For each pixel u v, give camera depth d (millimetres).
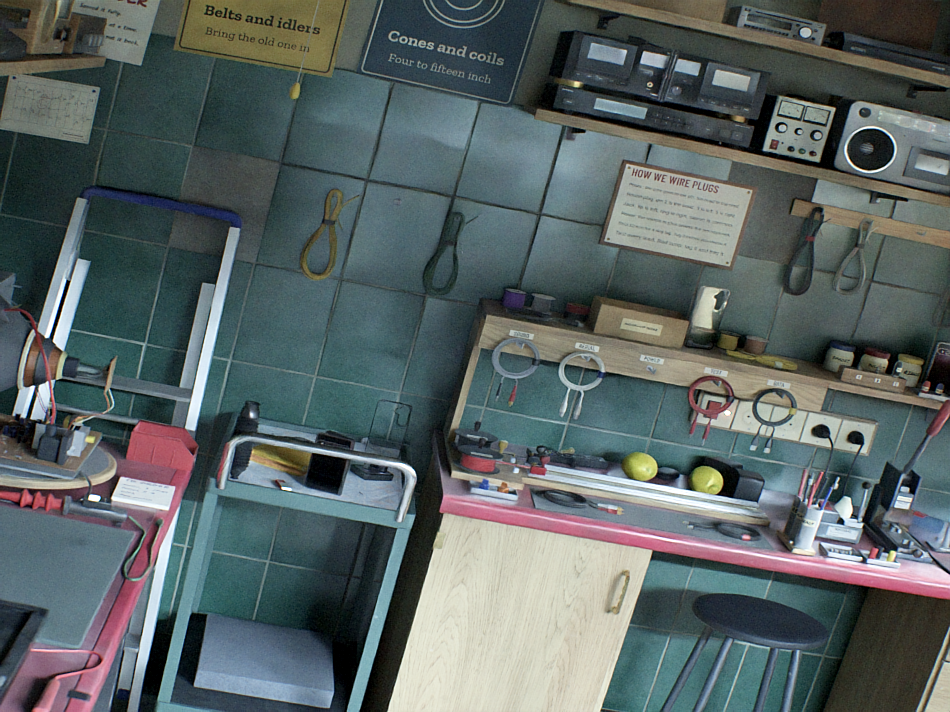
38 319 3830
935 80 3502
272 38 3702
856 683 3968
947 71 3519
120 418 3777
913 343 3937
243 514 3963
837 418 3936
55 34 3081
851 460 3999
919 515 3916
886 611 3908
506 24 3718
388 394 3910
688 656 4101
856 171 3567
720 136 3532
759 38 3466
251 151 3762
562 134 3787
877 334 3928
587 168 3805
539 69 3748
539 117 3485
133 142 3745
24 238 3785
